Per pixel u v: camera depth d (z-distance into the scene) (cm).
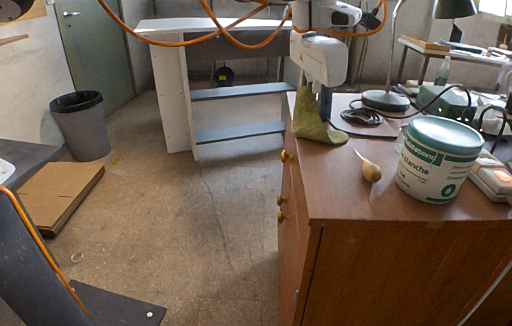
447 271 45.8
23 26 152.4
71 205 144.4
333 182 46.4
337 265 45.3
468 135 38.7
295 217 60.0
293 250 61.6
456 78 369.8
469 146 35.3
